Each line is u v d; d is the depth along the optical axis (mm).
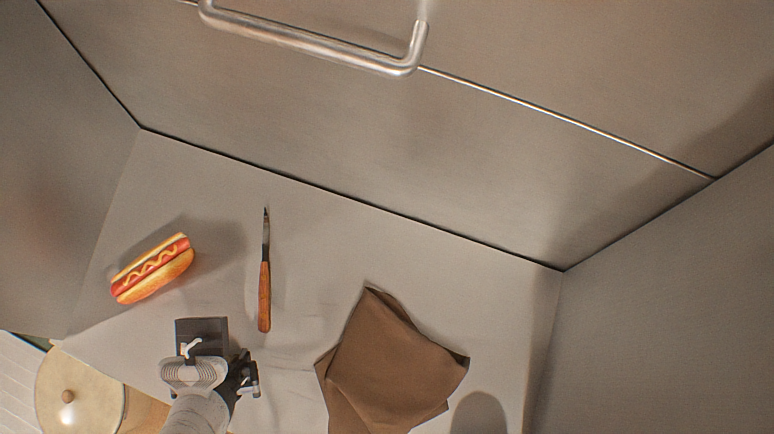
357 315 770
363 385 747
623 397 493
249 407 752
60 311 737
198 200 826
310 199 830
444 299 797
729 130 355
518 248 792
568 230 658
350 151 665
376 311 769
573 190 550
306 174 807
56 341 787
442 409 751
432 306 794
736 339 335
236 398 651
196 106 692
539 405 746
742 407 306
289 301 791
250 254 807
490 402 761
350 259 809
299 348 775
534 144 492
